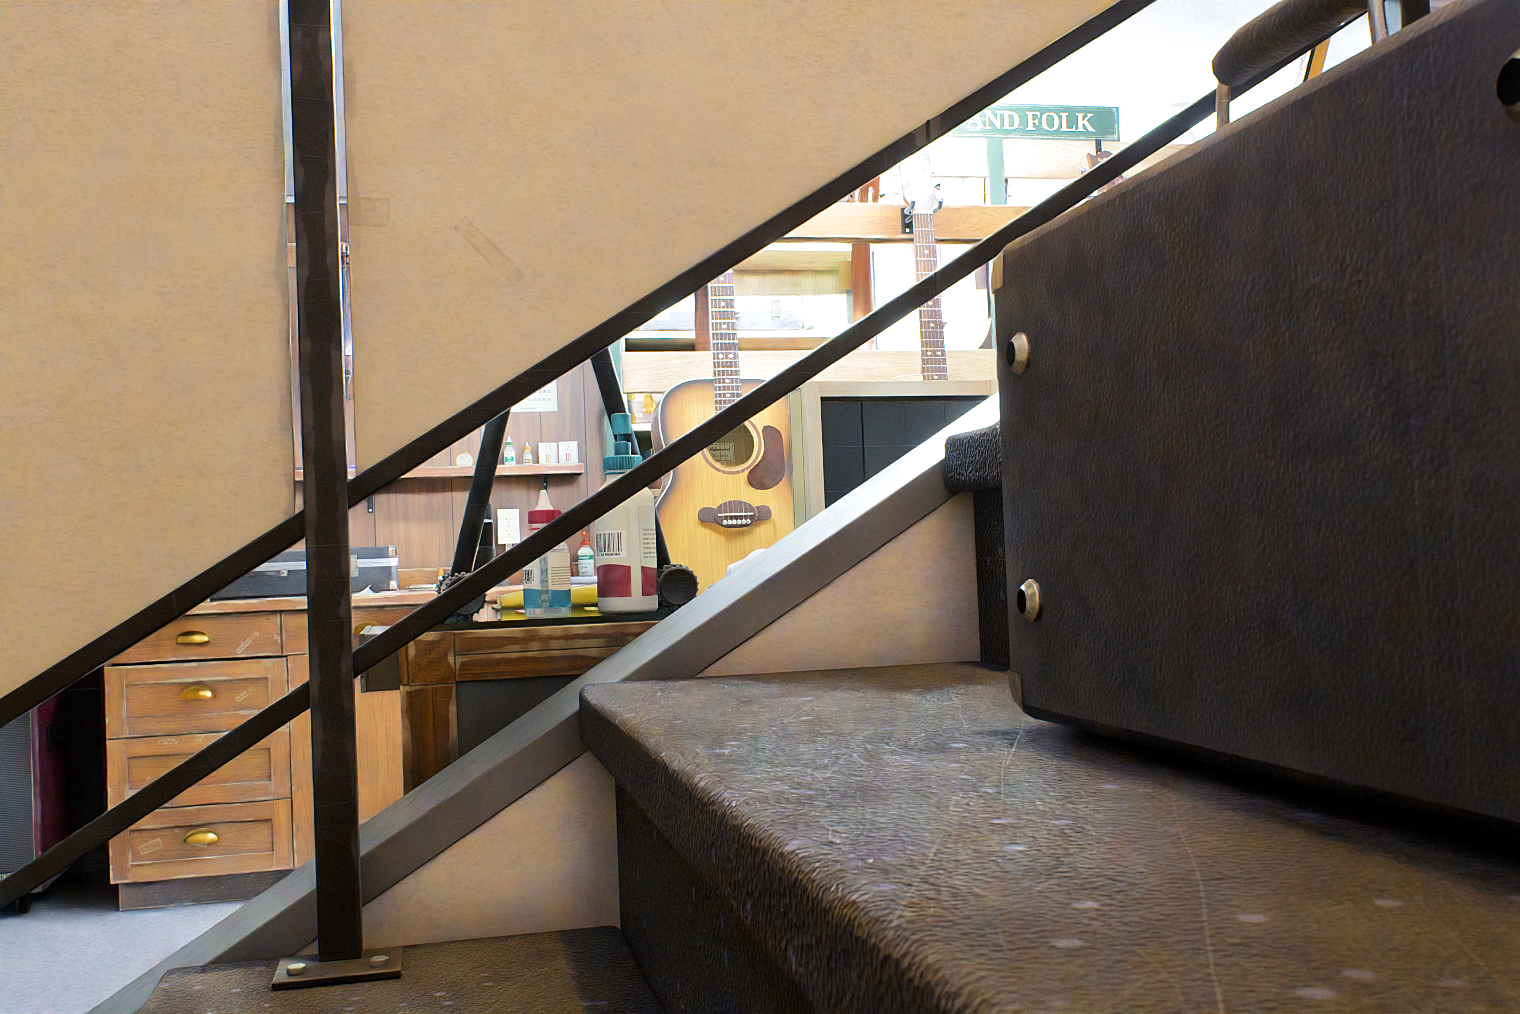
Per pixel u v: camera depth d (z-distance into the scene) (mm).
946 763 620
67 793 4540
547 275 1041
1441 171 404
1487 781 395
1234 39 567
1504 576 386
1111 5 1143
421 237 1022
